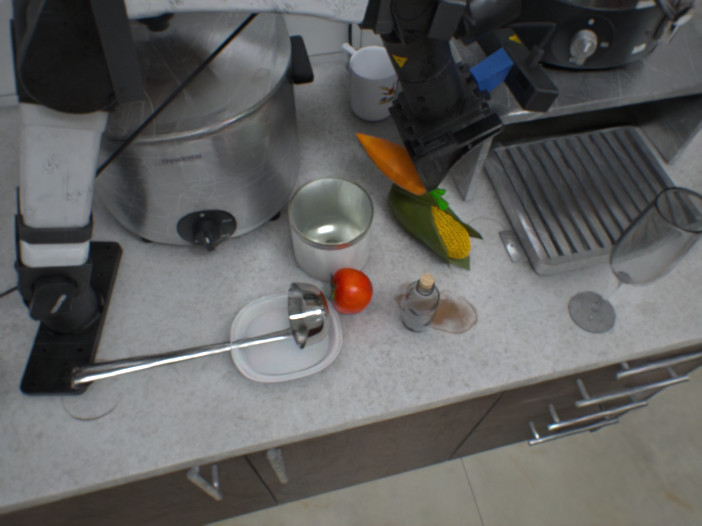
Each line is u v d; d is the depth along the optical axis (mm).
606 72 678
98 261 679
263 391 608
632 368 741
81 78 361
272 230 726
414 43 469
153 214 630
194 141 541
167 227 652
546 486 1393
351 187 660
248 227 694
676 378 883
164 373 615
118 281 676
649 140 841
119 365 578
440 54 490
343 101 864
